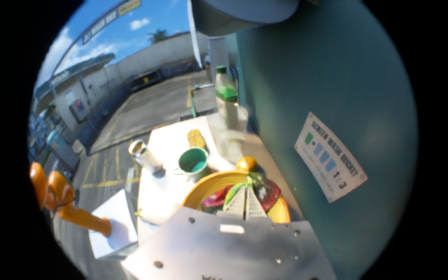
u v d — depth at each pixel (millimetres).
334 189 126
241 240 66
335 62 82
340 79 87
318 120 151
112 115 3433
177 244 55
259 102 357
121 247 219
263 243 61
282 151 294
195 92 3217
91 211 835
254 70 316
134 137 2067
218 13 79
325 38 74
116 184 1278
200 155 361
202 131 499
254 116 430
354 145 89
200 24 152
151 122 2369
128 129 2343
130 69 4421
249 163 308
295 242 55
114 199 392
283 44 160
